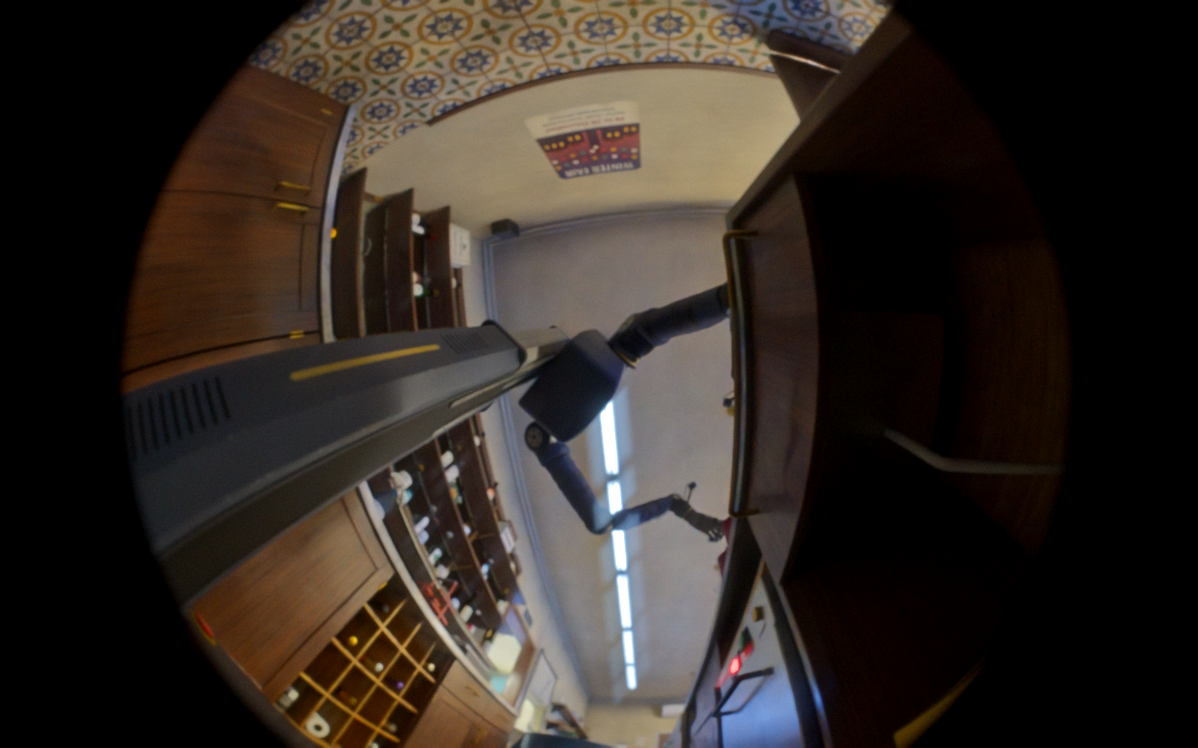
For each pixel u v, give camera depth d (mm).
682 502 1007
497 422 2661
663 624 3192
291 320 479
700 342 2459
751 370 464
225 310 266
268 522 112
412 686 611
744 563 539
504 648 3591
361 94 421
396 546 1229
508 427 2809
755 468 464
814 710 118
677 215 2223
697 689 689
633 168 1472
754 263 394
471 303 2315
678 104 845
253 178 234
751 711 226
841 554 318
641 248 2373
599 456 2787
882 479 300
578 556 3081
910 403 273
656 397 2604
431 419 342
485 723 757
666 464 2712
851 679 117
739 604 566
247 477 85
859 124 104
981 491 199
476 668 985
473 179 1340
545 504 2986
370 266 1215
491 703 892
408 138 793
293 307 483
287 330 468
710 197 1910
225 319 270
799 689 158
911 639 109
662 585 3028
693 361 2499
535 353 671
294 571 363
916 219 225
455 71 513
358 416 197
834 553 327
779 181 249
